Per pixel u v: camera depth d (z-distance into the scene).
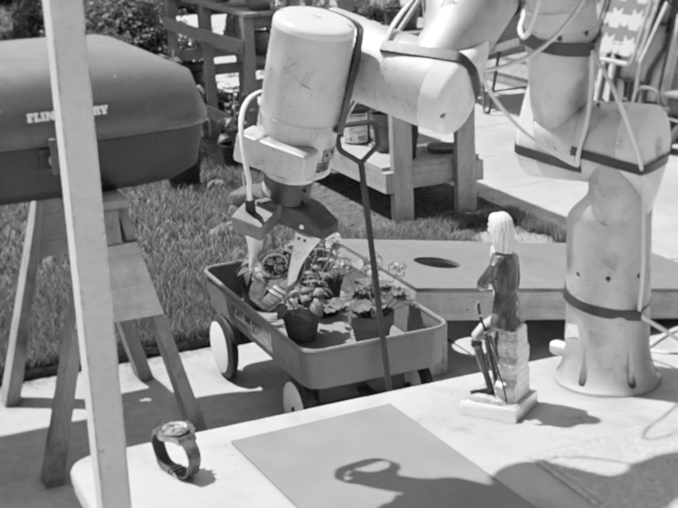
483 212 5.594
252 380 4.054
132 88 3.277
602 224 1.893
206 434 1.887
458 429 1.865
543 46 1.716
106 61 3.301
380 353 3.468
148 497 1.706
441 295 3.910
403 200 5.588
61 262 5.175
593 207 1.896
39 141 3.189
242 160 1.590
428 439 1.828
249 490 1.713
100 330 1.236
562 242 5.192
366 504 1.652
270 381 4.040
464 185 5.689
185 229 5.596
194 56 8.120
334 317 3.959
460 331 4.388
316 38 1.515
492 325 1.855
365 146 5.973
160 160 3.359
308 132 1.568
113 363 1.249
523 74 8.728
